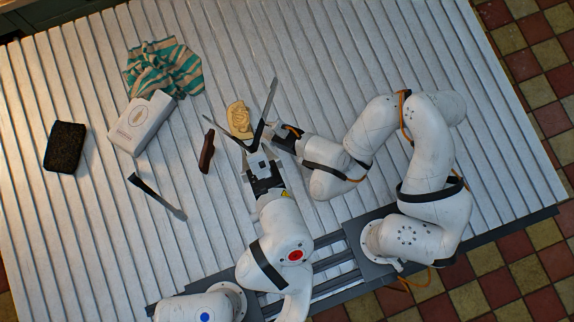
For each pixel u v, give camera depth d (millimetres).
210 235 1460
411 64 1563
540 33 2567
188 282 1420
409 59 1566
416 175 1048
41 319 1399
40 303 1409
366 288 1417
